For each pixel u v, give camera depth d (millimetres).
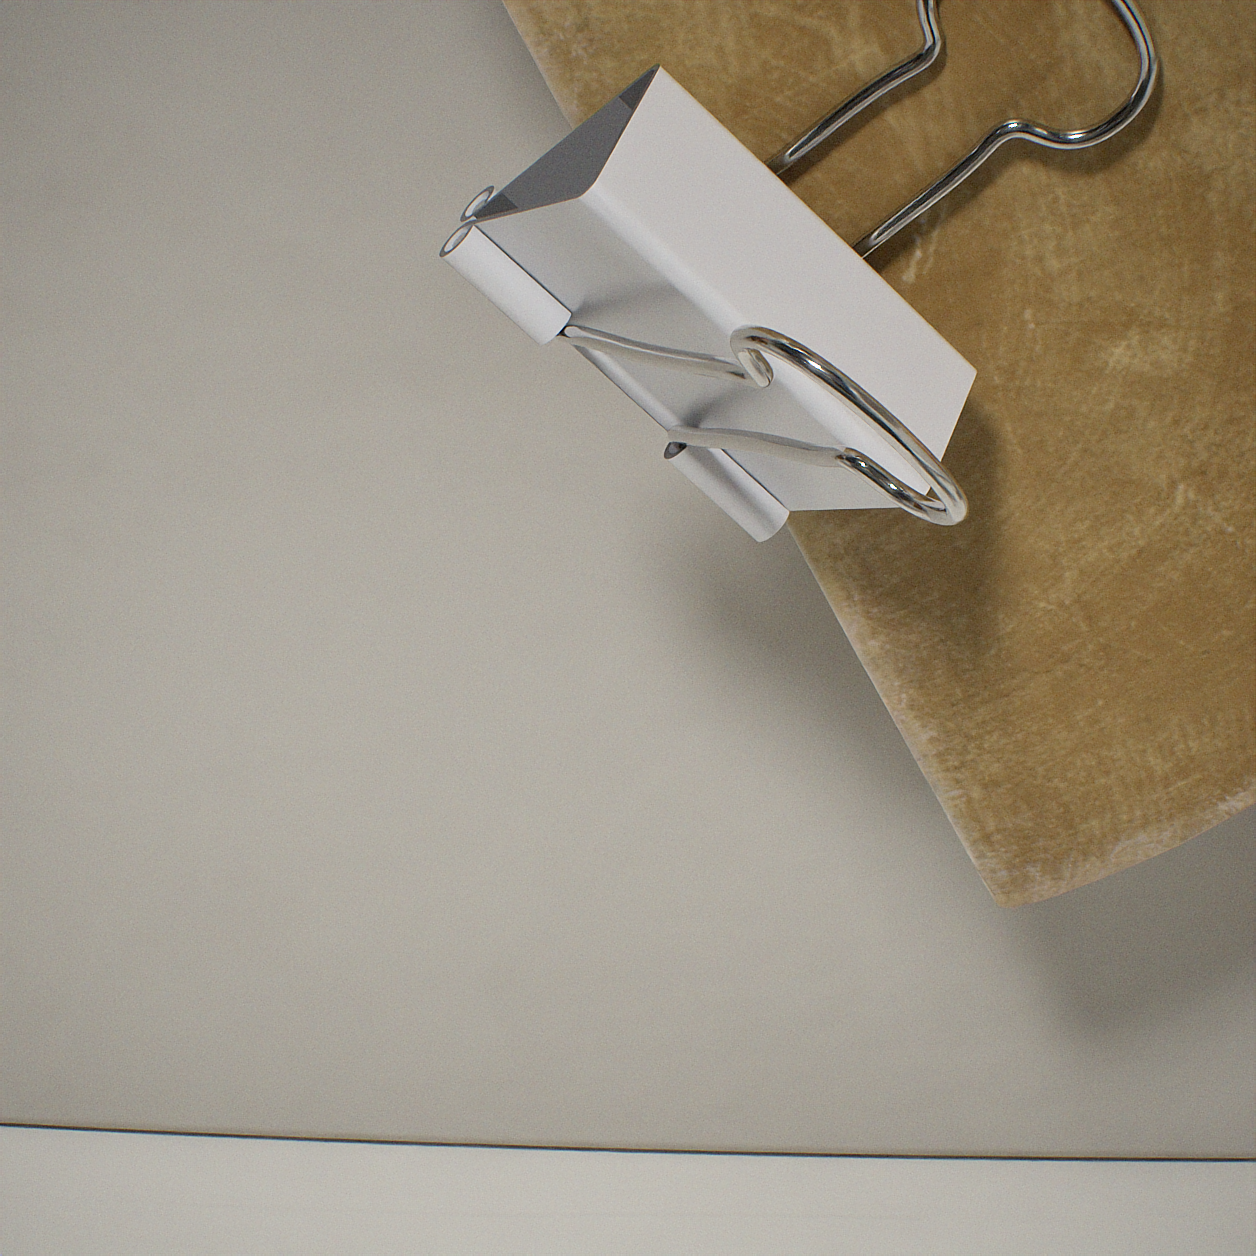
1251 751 237
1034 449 217
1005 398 215
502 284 204
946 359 205
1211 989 292
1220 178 201
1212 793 240
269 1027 308
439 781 283
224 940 300
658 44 197
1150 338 211
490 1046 306
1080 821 243
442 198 241
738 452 211
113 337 253
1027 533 223
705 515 259
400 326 249
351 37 232
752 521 214
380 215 242
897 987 295
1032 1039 298
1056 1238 304
